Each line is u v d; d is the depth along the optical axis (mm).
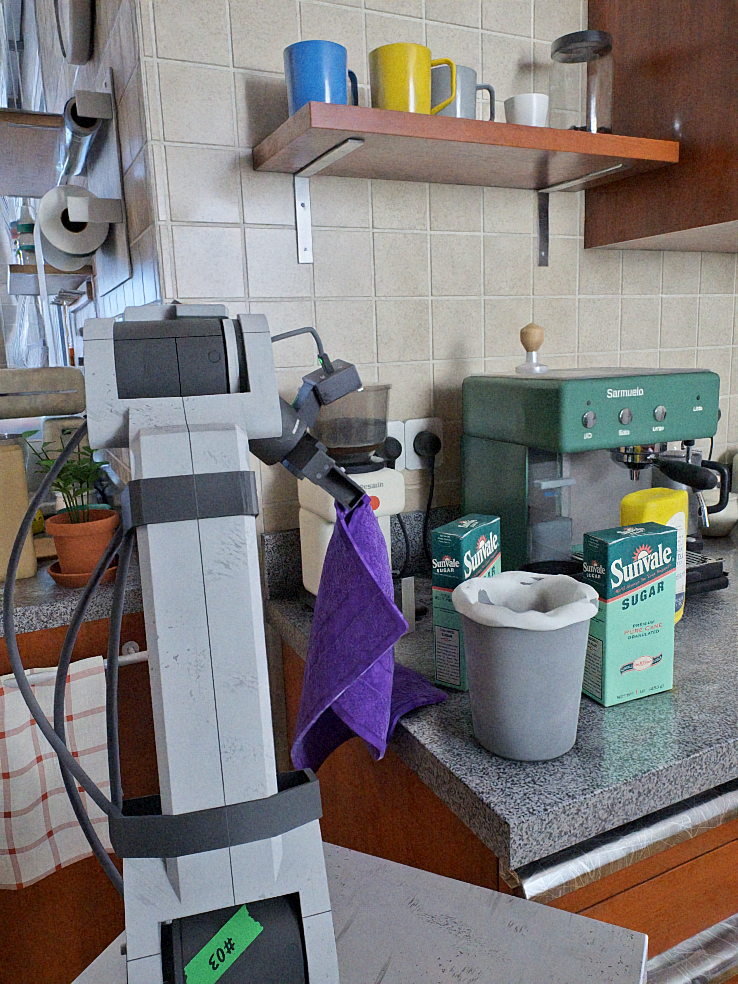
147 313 399
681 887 712
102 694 1123
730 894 748
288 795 343
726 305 1460
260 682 336
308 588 1058
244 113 1002
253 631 334
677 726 707
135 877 330
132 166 1077
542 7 1178
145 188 998
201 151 985
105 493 1777
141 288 1117
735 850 741
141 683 1214
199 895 330
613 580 724
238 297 1037
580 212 1272
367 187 1095
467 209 1174
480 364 1229
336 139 877
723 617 972
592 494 1114
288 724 1140
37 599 1150
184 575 326
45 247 1286
